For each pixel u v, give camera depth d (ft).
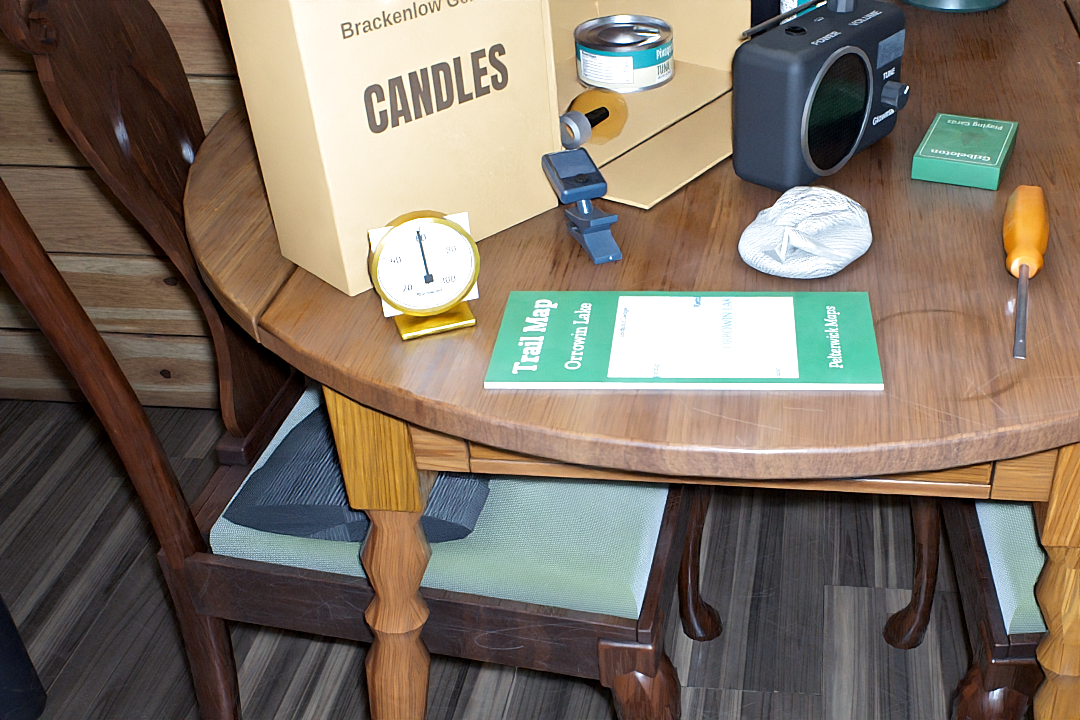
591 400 2.293
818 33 2.888
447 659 5.058
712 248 2.767
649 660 3.166
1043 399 2.277
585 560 3.200
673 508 3.508
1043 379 2.330
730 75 3.593
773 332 2.452
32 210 5.879
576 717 4.804
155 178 3.296
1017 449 2.235
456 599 3.224
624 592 3.143
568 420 2.243
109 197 5.796
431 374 2.370
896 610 5.254
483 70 2.617
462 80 2.588
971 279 2.640
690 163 3.096
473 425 2.279
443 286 2.490
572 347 2.417
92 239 5.944
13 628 4.354
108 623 5.250
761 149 2.932
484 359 2.410
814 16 2.987
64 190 5.796
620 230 2.843
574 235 2.798
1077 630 2.777
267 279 2.679
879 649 5.074
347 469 2.710
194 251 2.810
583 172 2.765
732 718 4.791
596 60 3.459
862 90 3.015
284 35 2.307
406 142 2.550
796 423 2.226
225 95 5.427
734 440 2.188
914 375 2.347
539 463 2.670
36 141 5.655
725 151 3.149
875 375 2.325
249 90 2.509
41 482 6.034
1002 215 2.880
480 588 3.243
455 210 2.720
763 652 5.069
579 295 2.579
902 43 3.093
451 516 3.185
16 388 6.551
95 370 2.978
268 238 2.834
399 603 2.958
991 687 3.142
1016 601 3.093
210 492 3.600
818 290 2.610
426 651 3.105
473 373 2.371
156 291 6.093
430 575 3.259
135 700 4.902
